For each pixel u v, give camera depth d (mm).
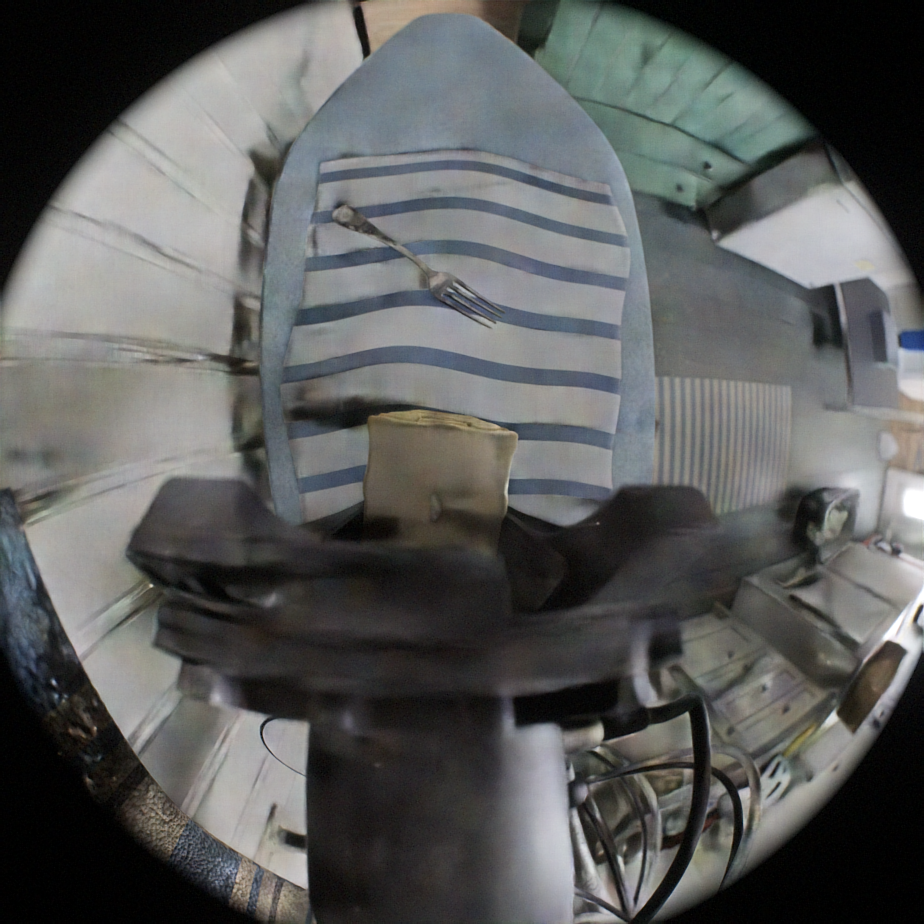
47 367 75
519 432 284
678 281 1071
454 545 115
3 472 50
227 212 212
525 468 290
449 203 240
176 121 93
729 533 1309
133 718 101
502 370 273
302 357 261
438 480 111
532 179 236
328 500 287
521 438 285
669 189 862
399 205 238
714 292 1080
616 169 233
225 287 243
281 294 250
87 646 89
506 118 218
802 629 857
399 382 271
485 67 195
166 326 174
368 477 109
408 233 245
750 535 1324
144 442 164
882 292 828
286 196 227
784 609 996
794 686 679
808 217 511
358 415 274
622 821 495
